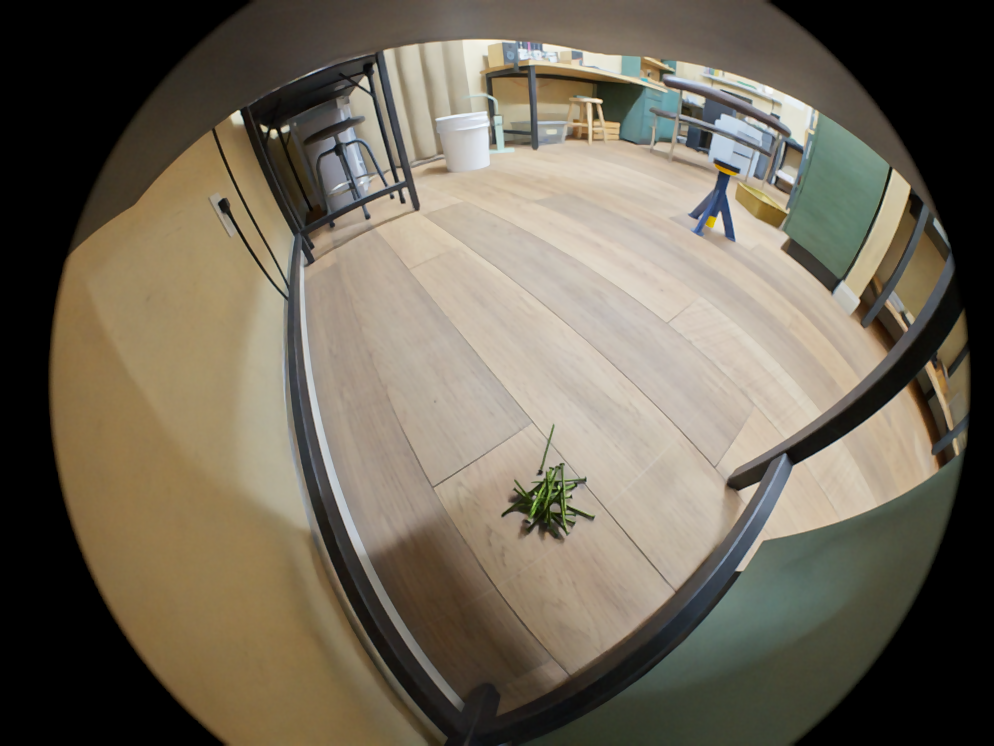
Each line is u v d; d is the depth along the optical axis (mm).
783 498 306
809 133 545
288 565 185
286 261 691
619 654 155
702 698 81
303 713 53
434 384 495
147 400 90
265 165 478
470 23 70
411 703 148
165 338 129
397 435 443
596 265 665
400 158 778
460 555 334
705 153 2389
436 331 569
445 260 726
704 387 447
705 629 175
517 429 436
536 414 448
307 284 771
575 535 340
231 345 269
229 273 304
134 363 78
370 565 320
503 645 258
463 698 207
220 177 267
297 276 546
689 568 287
